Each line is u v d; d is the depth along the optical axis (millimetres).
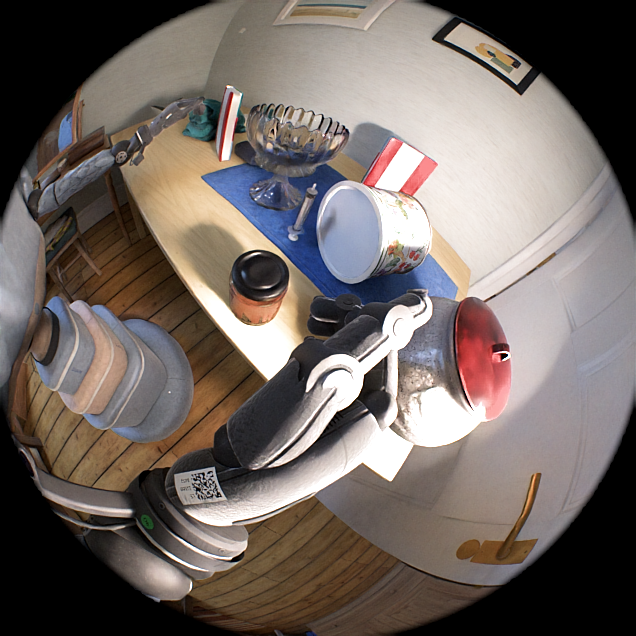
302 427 61
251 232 349
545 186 266
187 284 272
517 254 479
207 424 799
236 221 348
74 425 415
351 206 279
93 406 277
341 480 510
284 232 369
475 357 150
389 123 507
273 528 646
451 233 644
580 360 143
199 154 404
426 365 175
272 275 232
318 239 367
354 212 278
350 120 577
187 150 399
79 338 239
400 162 450
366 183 530
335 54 340
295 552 588
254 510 50
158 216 292
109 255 868
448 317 186
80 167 133
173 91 543
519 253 470
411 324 84
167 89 488
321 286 347
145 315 870
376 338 77
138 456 572
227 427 64
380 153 448
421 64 240
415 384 176
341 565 577
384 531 239
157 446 647
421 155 416
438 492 259
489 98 200
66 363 191
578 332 174
